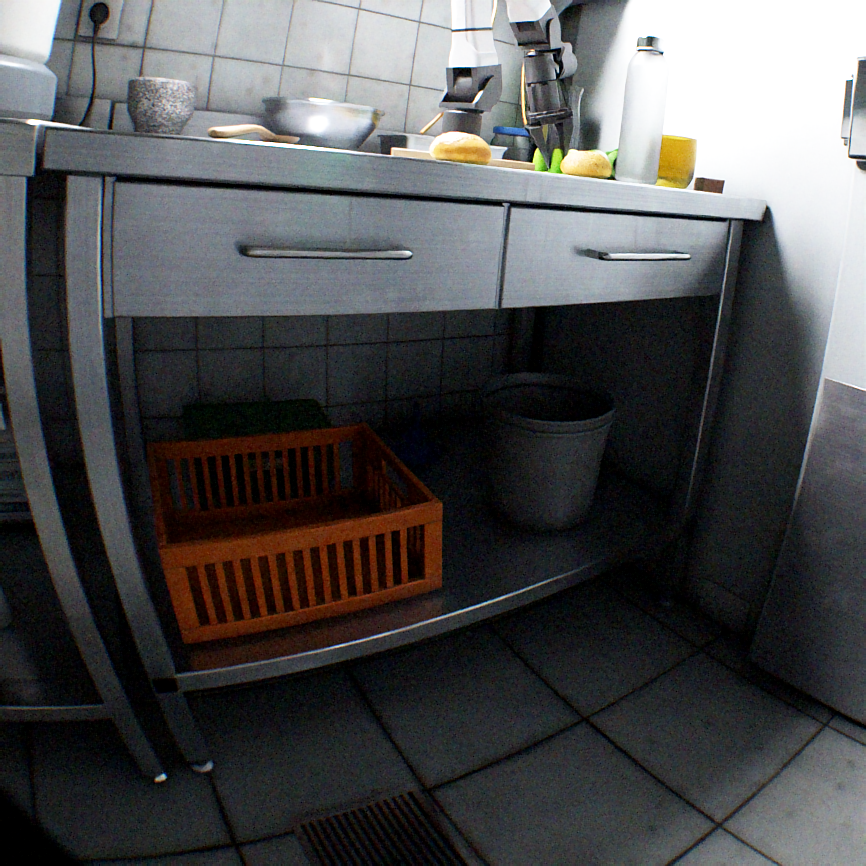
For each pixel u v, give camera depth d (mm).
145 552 648
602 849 499
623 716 777
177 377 994
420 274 652
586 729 740
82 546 625
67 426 823
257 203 520
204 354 1033
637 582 1187
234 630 551
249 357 1102
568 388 1197
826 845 485
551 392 1195
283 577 700
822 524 840
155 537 692
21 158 335
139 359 936
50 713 316
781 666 854
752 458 1042
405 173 594
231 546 555
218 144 462
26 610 437
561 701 801
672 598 1116
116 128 854
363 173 563
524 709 771
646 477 1239
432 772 600
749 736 732
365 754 603
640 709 797
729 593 1044
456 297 687
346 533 664
